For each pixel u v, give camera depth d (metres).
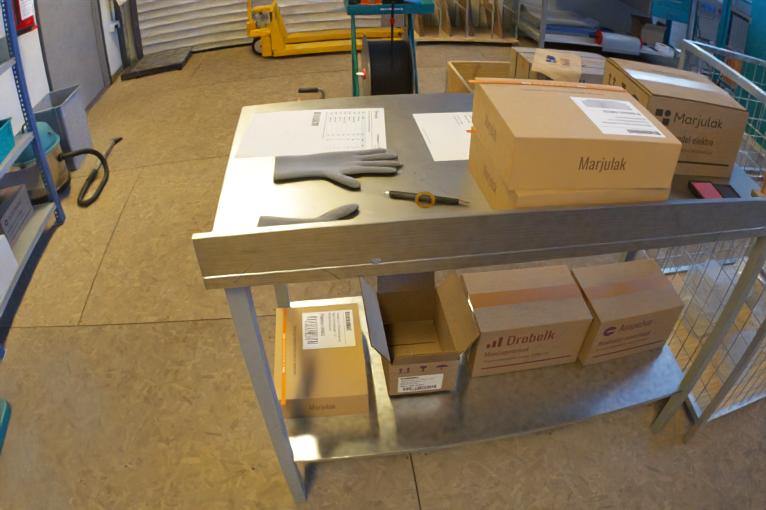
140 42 4.129
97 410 1.454
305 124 1.075
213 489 1.282
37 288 1.901
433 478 1.330
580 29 4.148
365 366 1.342
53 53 2.826
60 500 1.167
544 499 1.251
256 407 1.515
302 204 0.844
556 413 1.205
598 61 2.610
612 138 0.677
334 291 1.914
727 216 0.767
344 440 1.167
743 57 1.210
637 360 1.318
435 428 1.191
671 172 0.717
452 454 1.389
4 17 1.538
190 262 2.041
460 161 0.950
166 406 1.496
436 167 0.932
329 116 1.104
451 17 4.496
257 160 0.960
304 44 4.038
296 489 1.216
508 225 0.716
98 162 2.686
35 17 2.394
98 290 1.903
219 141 2.866
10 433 1.319
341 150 0.982
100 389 1.523
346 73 3.671
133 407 1.480
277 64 3.897
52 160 2.305
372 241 0.705
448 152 0.975
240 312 0.793
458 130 1.050
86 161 2.787
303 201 0.850
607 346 1.279
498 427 1.185
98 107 3.492
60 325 1.740
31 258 2.062
